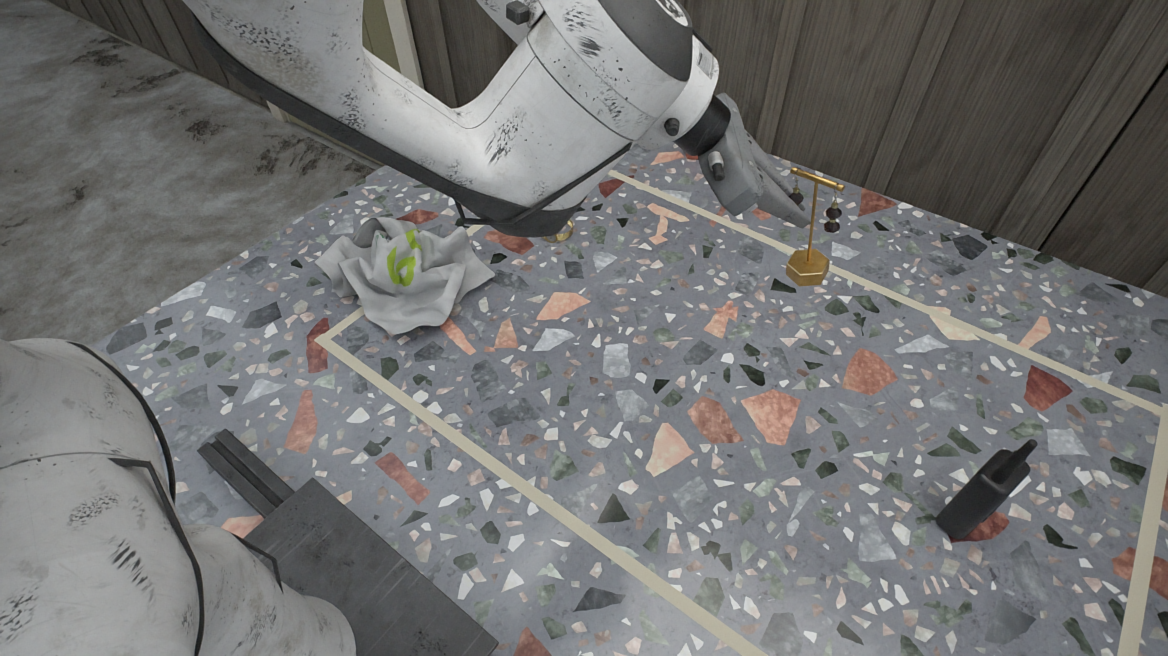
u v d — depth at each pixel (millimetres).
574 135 375
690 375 878
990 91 1090
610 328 938
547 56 362
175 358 917
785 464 784
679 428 821
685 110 470
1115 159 1043
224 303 989
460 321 954
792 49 1243
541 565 707
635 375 880
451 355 910
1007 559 701
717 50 1347
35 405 317
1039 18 988
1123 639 644
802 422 824
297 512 705
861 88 1217
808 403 843
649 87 363
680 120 474
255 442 820
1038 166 1111
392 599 640
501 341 926
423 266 967
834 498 753
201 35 266
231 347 929
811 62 1243
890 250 1039
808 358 894
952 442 800
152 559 313
